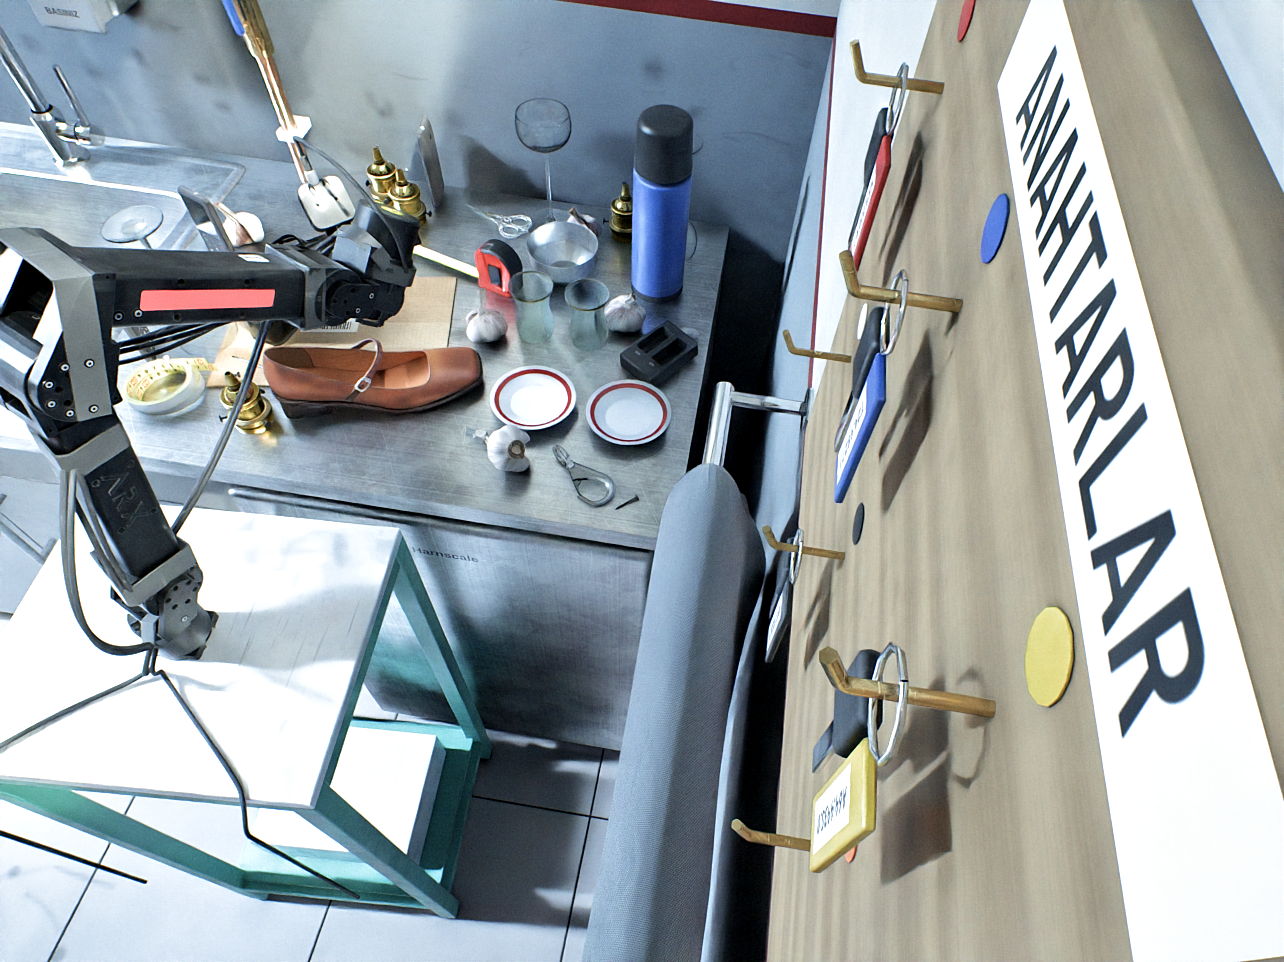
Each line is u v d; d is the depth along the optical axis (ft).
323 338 3.545
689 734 1.554
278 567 3.021
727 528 1.857
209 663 2.797
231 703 2.723
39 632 2.825
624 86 3.667
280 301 2.397
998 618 0.494
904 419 0.823
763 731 1.996
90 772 2.573
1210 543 0.300
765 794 1.776
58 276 1.790
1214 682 0.285
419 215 3.968
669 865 1.420
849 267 0.662
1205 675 0.291
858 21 2.405
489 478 3.188
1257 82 0.375
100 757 2.600
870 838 0.705
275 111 4.042
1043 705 0.411
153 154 4.220
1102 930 0.332
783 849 1.151
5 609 5.289
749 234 4.220
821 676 1.065
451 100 3.851
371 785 4.545
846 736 0.561
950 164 0.797
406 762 4.627
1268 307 0.301
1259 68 0.375
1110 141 0.441
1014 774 0.438
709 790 1.586
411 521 3.277
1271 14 0.373
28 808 2.986
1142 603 0.338
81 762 2.588
